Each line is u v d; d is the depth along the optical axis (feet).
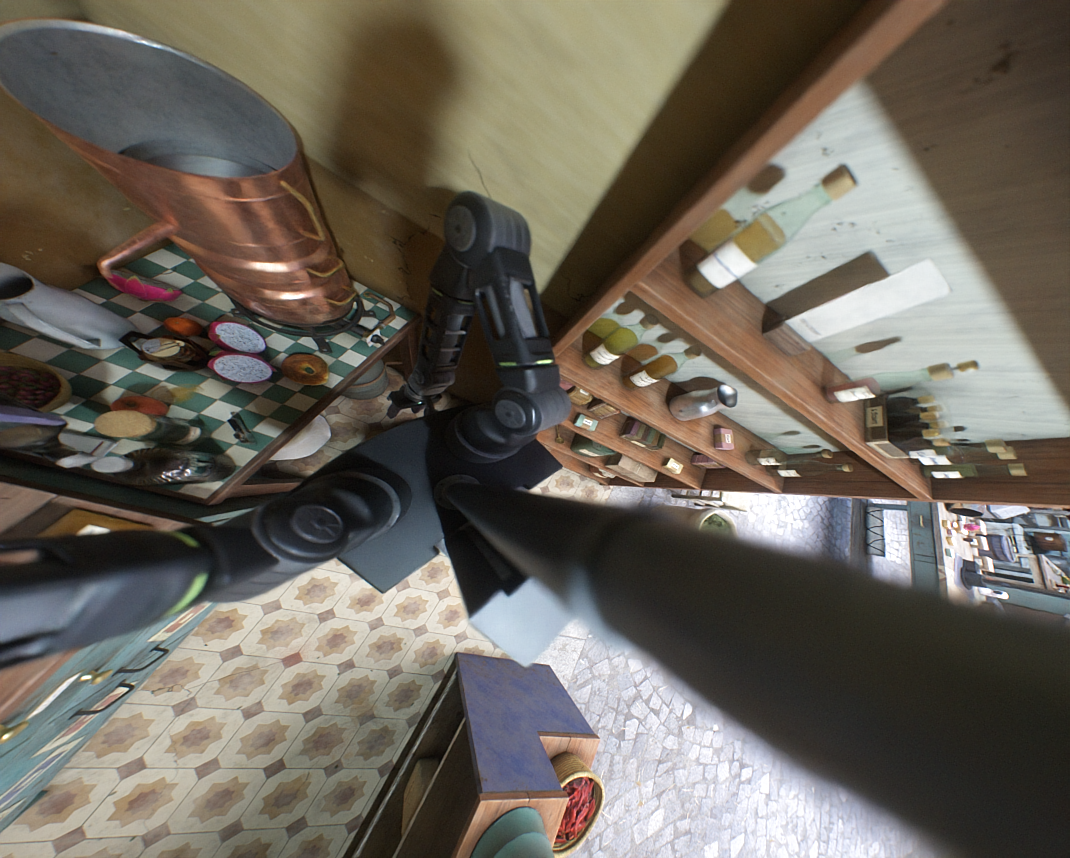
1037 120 0.814
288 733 3.389
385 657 3.924
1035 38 0.712
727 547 0.183
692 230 0.914
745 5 0.806
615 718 5.123
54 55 1.033
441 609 4.328
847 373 1.865
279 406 2.242
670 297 1.218
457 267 1.266
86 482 1.693
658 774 5.243
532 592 0.899
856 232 1.176
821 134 0.963
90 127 1.175
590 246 1.632
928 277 1.079
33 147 1.466
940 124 0.871
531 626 0.876
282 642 3.529
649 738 5.322
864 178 1.027
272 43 1.222
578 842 2.827
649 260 1.054
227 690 3.259
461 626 4.393
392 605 4.081
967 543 7.882
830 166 1.025
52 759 2.255
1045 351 1.370
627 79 1.003
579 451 4.219
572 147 1.232
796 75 0.871
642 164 1.211
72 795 2.713
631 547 0.230
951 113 0.848
